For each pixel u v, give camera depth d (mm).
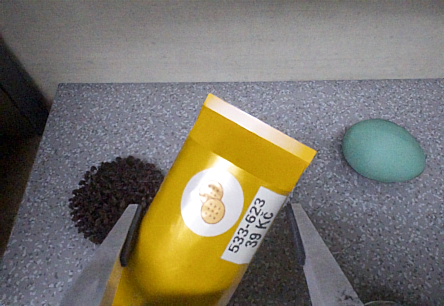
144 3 345
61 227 336
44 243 328
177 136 391
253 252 146
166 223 140
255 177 133
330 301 112
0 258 409
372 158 323
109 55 401
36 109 437
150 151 381
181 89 428
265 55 405
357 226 337
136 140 388
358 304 111
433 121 403
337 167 371
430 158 377
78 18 359
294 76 435
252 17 361
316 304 118
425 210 346
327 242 328
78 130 395
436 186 359
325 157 377
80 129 396
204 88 429
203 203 135
